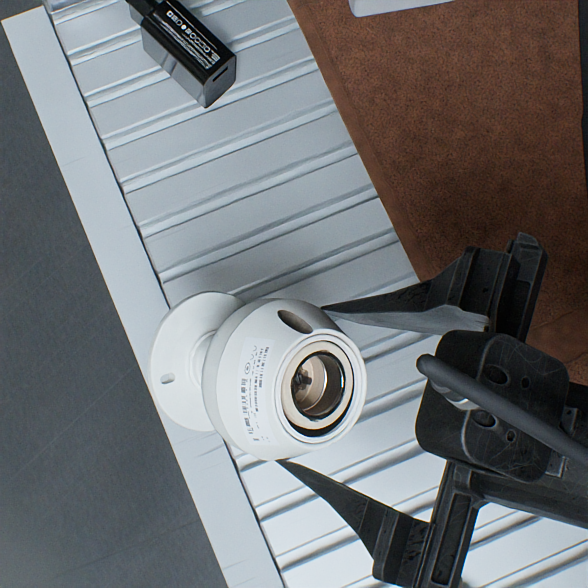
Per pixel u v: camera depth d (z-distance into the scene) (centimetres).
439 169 81.2
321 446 56.3
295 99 82.7
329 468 76.5
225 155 81.6
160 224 81.5
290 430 55.3
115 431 166.2
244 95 83.9
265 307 57.1
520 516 77.2
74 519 163.2
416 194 80.7
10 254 172.1
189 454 76.8
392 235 81.6
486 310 53.5
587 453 42.6
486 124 82.1
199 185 81.0
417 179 81.0
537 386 46.0
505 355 45.0
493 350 44.7
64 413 166.7
